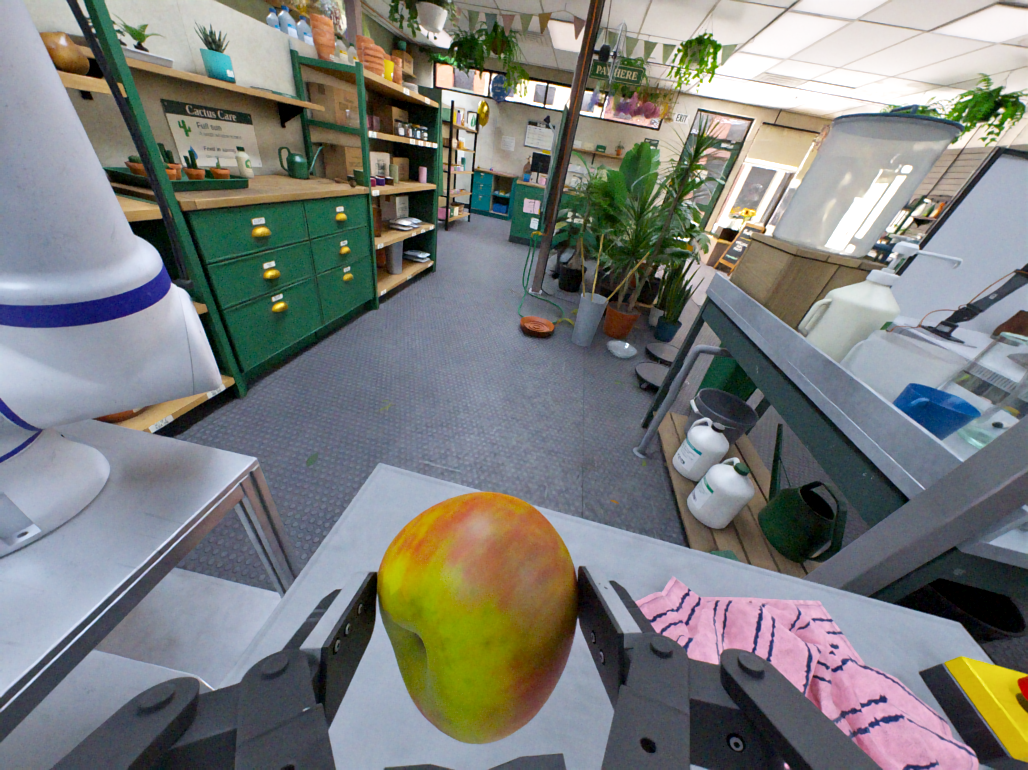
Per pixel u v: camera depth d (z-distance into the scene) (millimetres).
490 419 1791
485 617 92
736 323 1217
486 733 90
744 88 5293
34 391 357
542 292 3703
